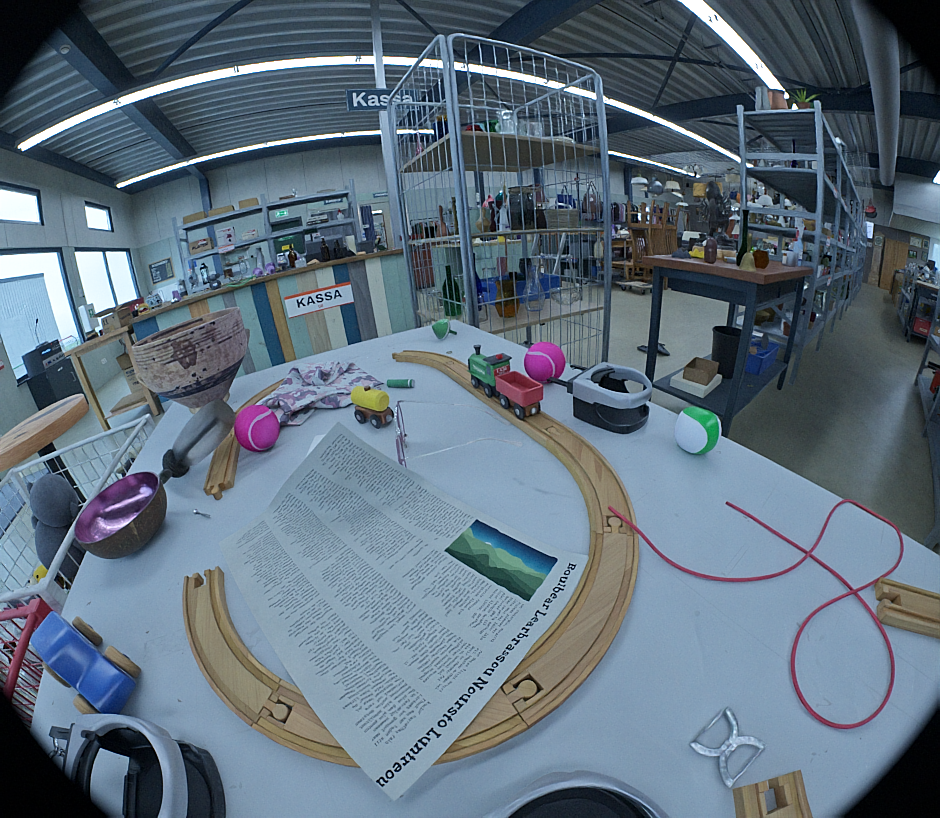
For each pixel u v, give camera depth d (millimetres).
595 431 414
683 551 239
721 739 108
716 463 327
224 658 165
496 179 9742
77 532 210
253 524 305
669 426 403
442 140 1054
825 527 210
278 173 6841
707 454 343
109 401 2994
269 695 147
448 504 324
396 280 3160
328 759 117
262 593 231
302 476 306
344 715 142
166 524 297
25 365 1994
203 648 168
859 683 92
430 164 1410
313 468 304
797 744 83
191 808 68
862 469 1050
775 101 1407
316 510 322
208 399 556
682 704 135
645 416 406
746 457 325
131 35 1238
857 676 97
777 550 212
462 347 749
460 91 4585
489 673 168
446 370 608
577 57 3715
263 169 6610
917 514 708
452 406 508
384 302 3182
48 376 2215
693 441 328
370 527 302
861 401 1542
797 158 1332
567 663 168
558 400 495
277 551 275
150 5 1063
